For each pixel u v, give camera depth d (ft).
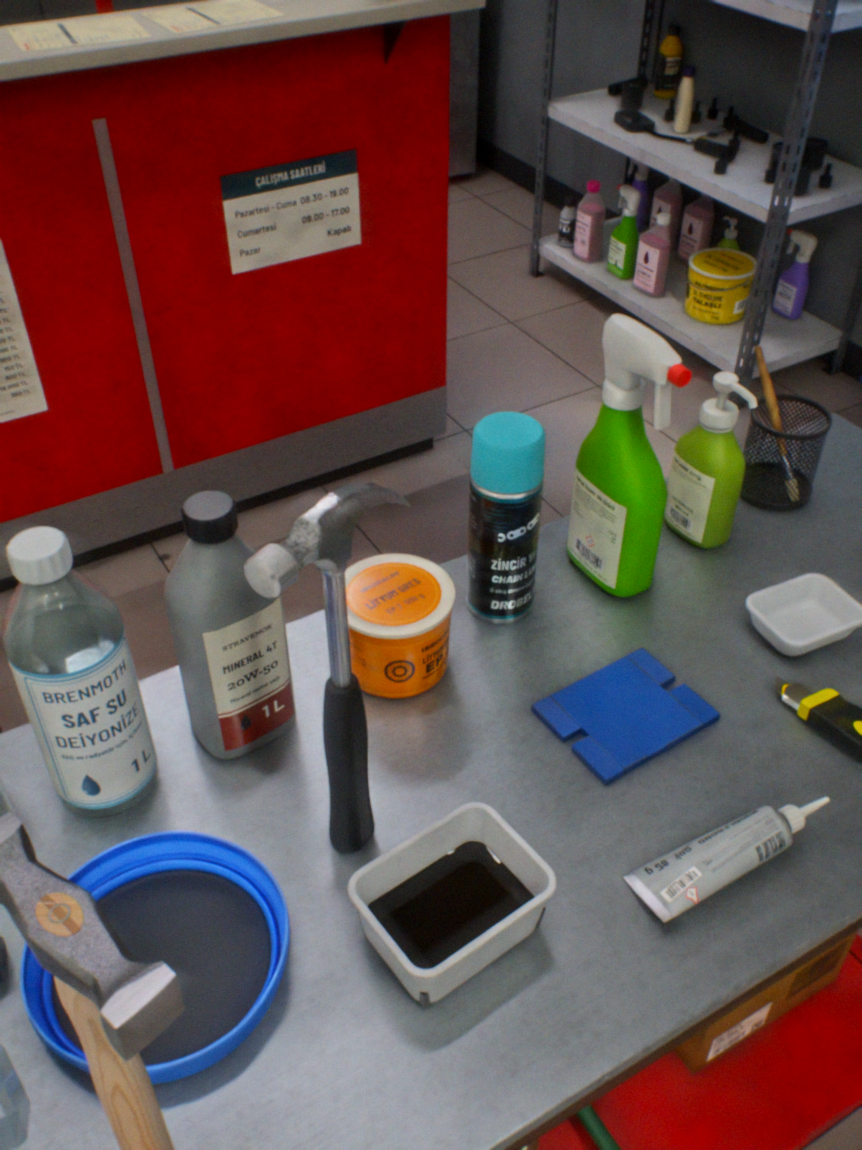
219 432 8.022
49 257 6.654
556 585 3.539
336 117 7.102
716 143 9.565
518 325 11.081
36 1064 2.353
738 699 3.159
